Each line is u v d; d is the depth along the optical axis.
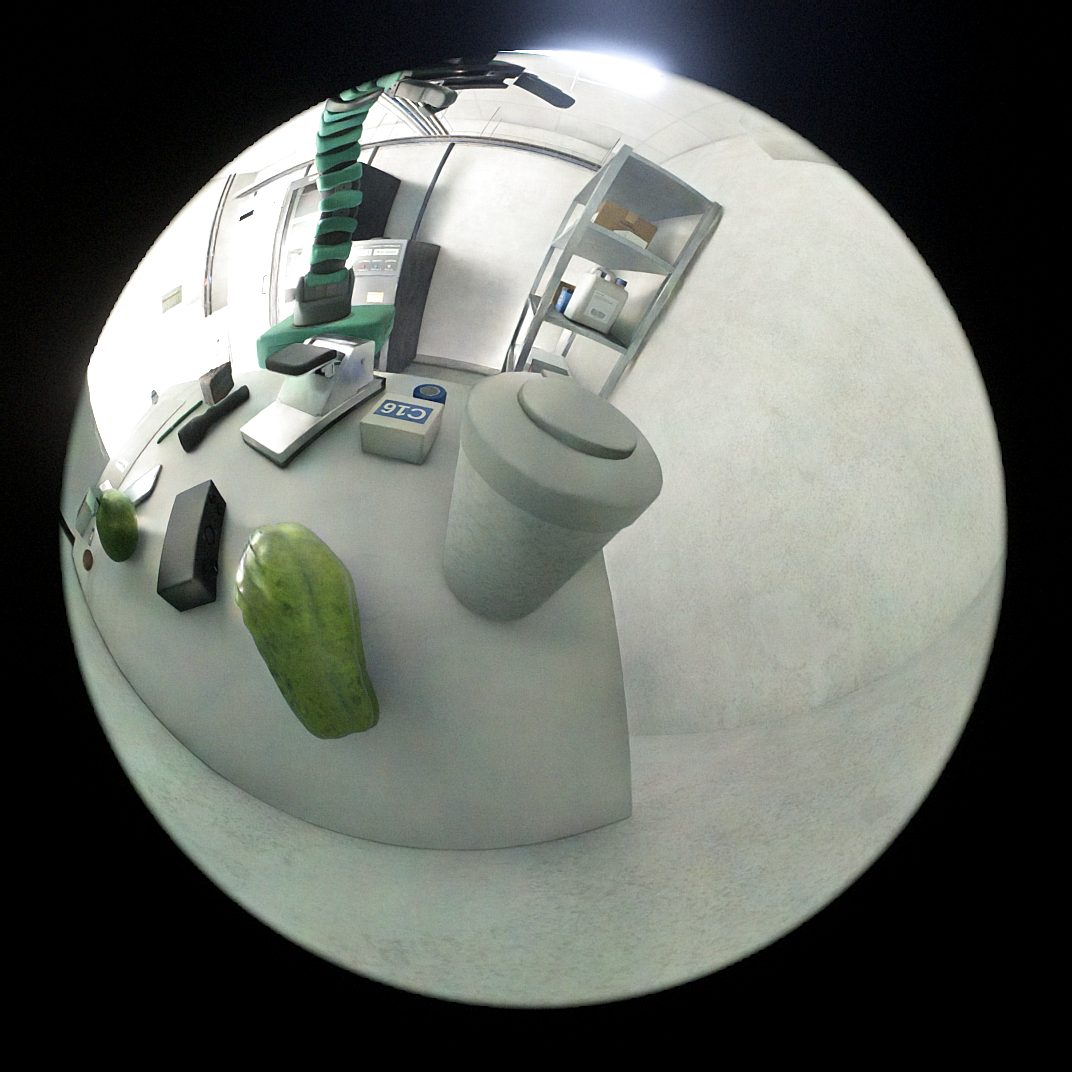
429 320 1.836
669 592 0.639
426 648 0.195
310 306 0.305
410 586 0.219
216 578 0.126
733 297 0.409
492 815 0.125
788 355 0.304
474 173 0.659
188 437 0.132
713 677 0.437
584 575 0.293
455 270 1.471
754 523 0.427
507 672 0.207
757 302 0.338
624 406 0.979
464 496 0.139
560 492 0.100
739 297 0.389
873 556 0.162
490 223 1.127
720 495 0.525
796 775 0.077
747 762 0.165
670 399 0.717
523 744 0.173
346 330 0.391
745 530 0.447
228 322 0.666
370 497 0.252
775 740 0.179
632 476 0.117
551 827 0.127
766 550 0.390
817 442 0.278
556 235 0.955
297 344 0.205
